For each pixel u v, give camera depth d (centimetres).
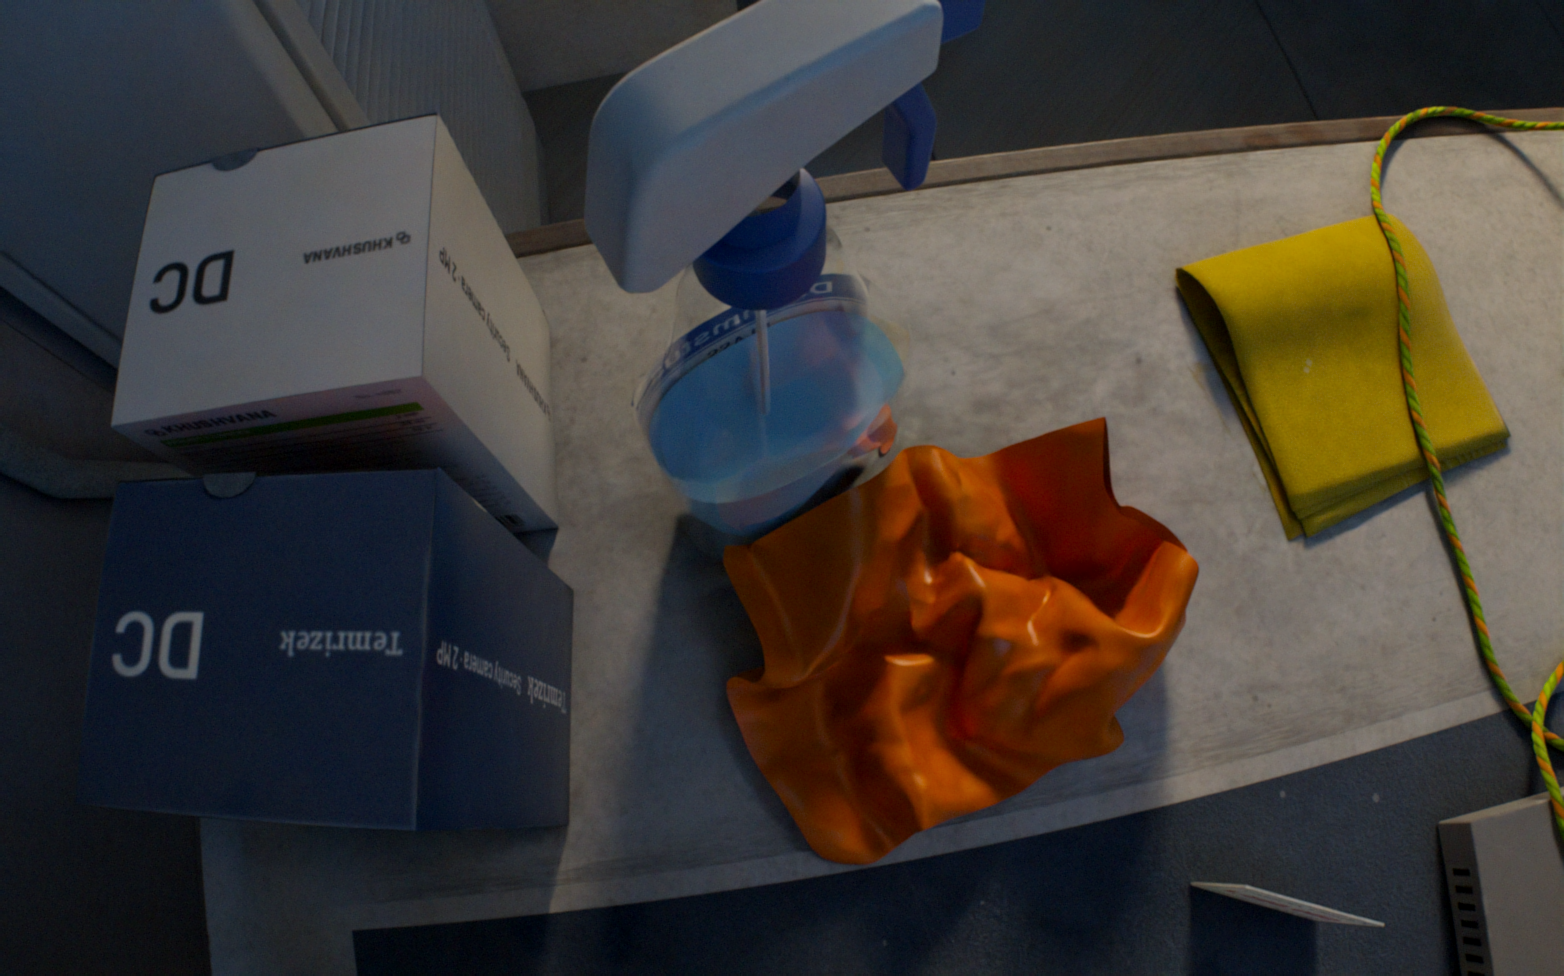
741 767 36.8
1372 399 39.7
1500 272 42.0
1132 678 32.5
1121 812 35.5
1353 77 132.7
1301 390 39.9
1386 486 38.7
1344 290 40.2
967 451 40.4
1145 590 34.8
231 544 24.8
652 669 38.2
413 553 24.4
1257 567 38.2
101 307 65.4
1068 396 41.0
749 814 36.2
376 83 65.1
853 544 33.9
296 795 22.6
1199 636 37.4
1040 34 136.8
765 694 36.1
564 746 36.5
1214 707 36.5
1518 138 44.6
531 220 116.4
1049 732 33.9
